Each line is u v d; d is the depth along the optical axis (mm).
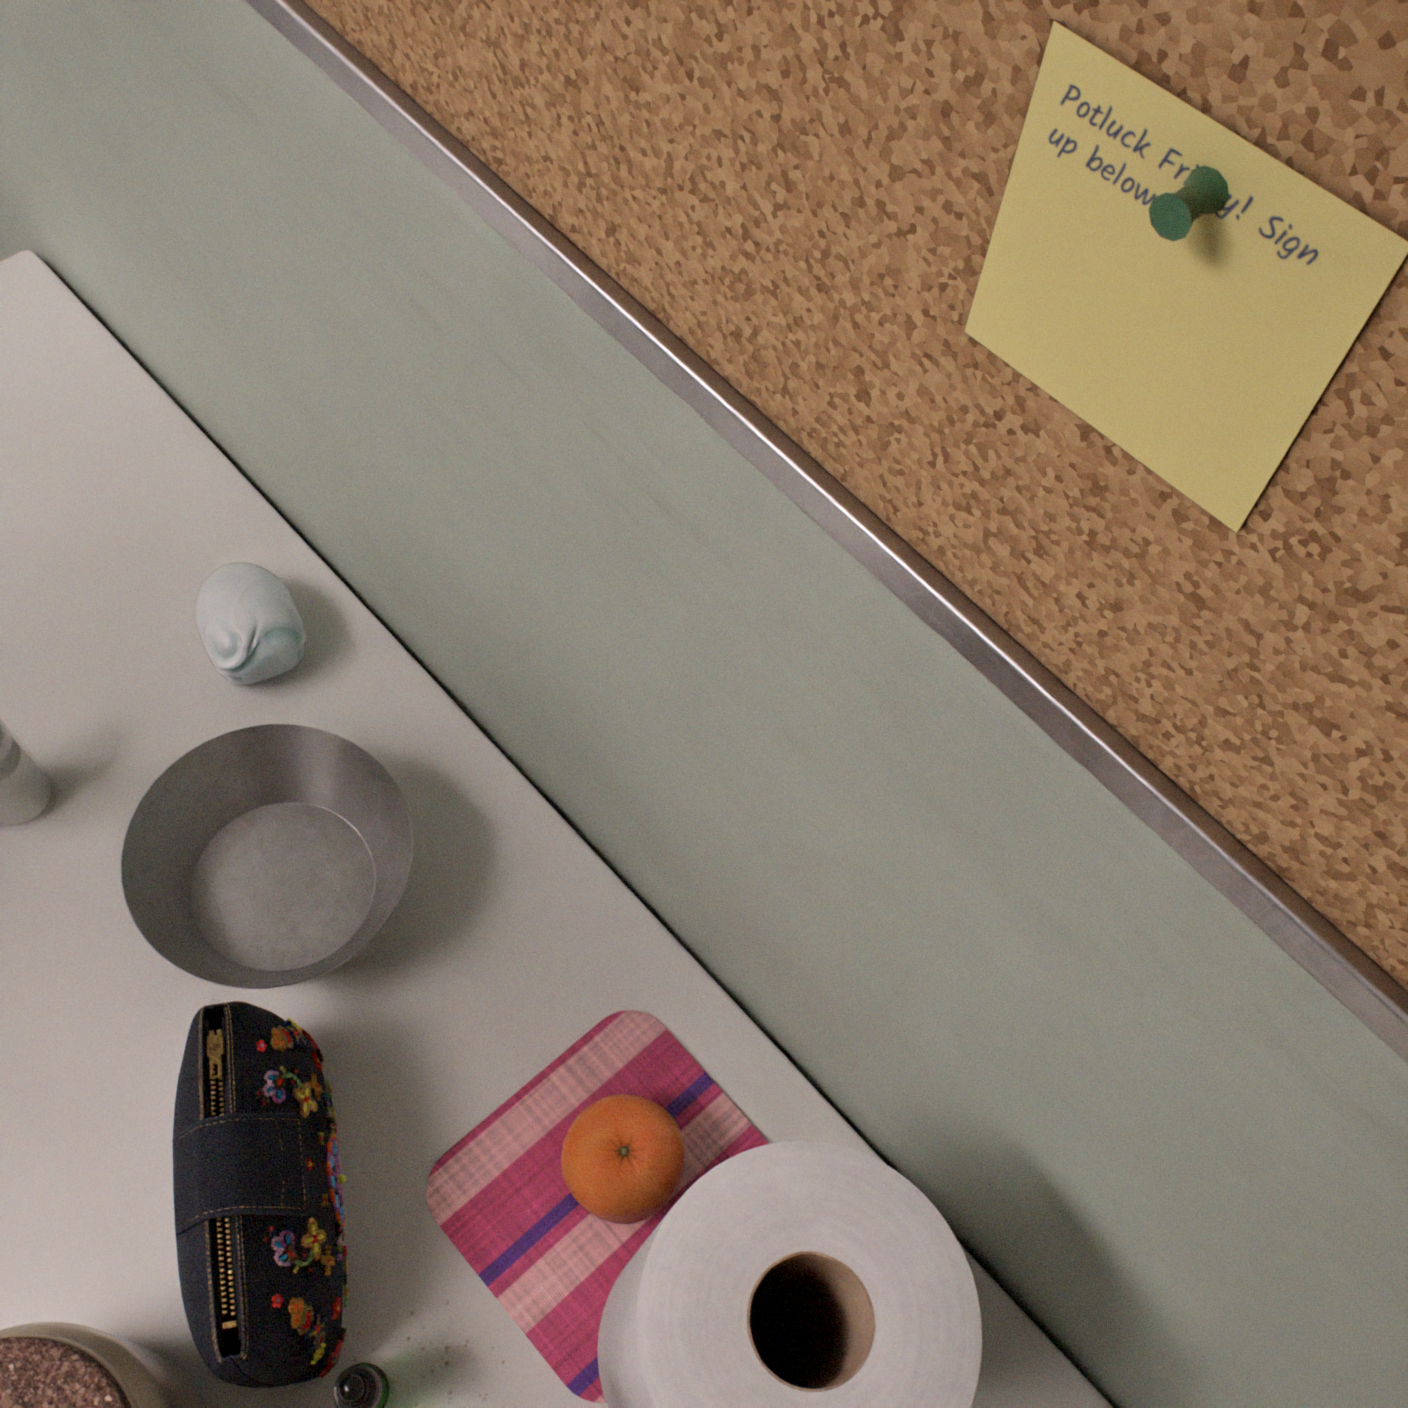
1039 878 472
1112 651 355
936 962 573
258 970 772
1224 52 240
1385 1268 453
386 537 788
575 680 696
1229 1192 502
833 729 520
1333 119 232
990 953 532
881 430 372
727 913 730
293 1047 694
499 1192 736
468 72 420
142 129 696
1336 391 262
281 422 809
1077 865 449
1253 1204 494
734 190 359
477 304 534
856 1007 671
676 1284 506
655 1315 501
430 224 524
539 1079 764
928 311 332
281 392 776
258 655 826
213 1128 633
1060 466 329
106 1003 763
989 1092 611
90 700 842
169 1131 737
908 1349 505
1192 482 300
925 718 466
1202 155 253
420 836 823
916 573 390
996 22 270
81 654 856
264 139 592
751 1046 784
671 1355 496
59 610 868
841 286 350
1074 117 268
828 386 378
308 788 813
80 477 912
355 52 463
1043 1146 601
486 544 677
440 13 413
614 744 708
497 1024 777
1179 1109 493
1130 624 344
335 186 567
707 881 724
